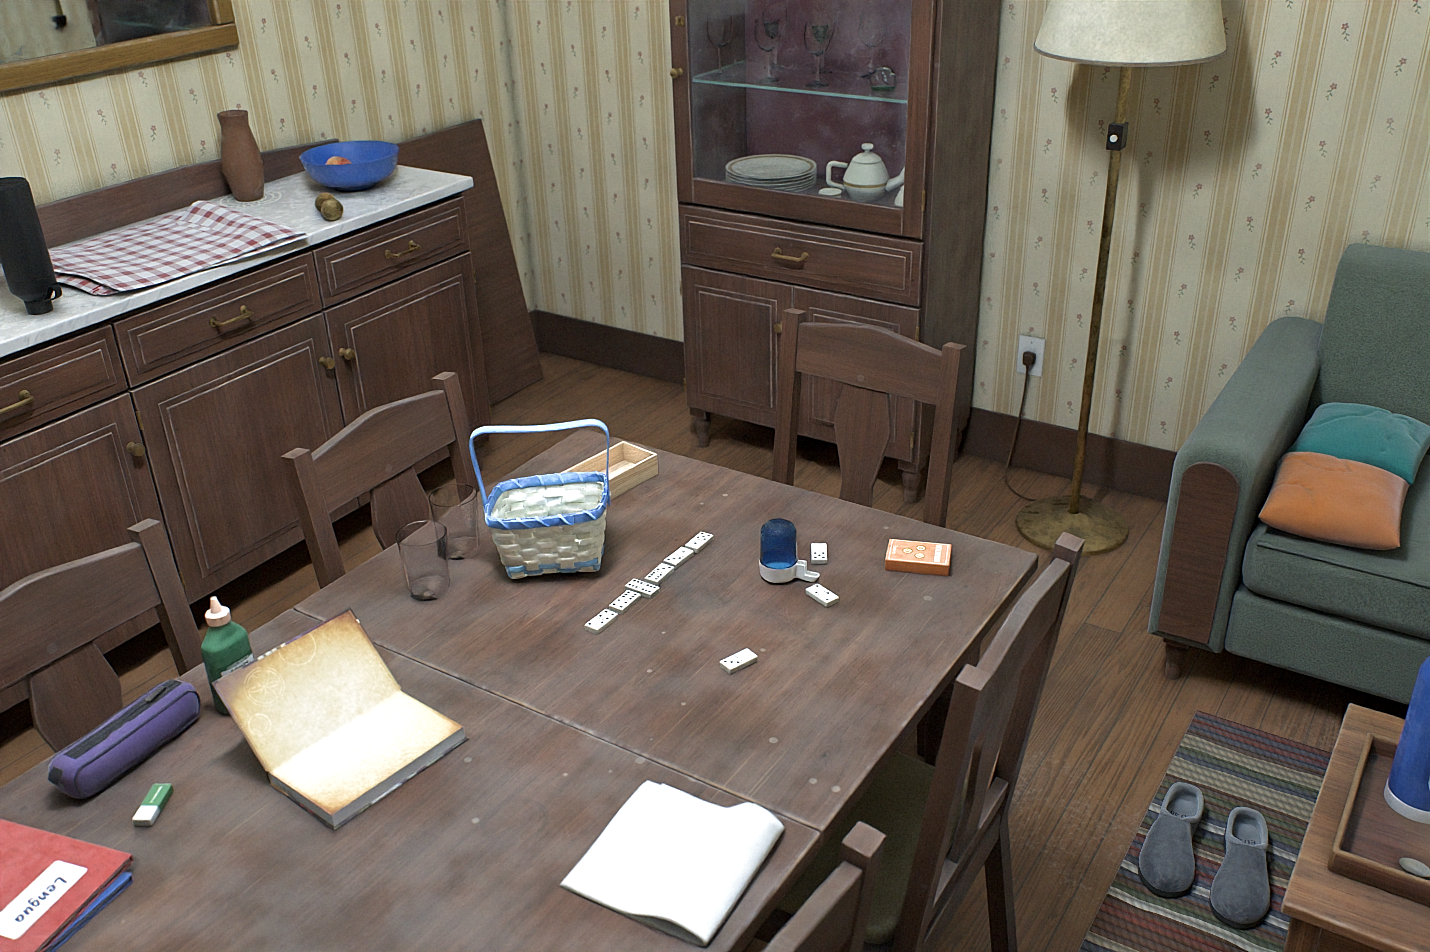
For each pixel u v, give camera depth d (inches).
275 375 122.33
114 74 123.07
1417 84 113.37
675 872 55.28
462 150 162.37
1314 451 110.36
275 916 54.36
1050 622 66.99
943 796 59.69
